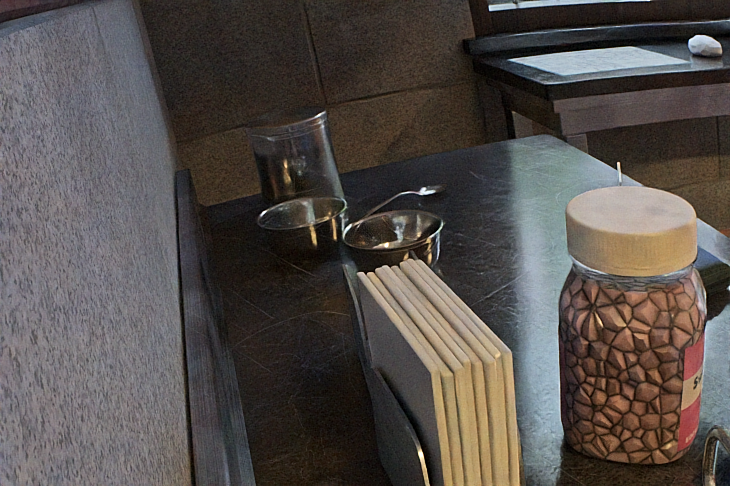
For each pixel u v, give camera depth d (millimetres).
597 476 449
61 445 210
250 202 1033
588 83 1090
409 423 395
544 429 500
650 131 1478
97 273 324
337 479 507
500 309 646
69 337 249
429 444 388
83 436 236
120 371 323
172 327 559
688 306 389
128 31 831
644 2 1346
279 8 1292
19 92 247
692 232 380
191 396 516
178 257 771
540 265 700
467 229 805
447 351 356
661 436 426
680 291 391
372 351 472
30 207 234
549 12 1354
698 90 1119
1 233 198
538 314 626
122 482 274
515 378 557
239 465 530
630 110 1152
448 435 365
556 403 520
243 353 679
